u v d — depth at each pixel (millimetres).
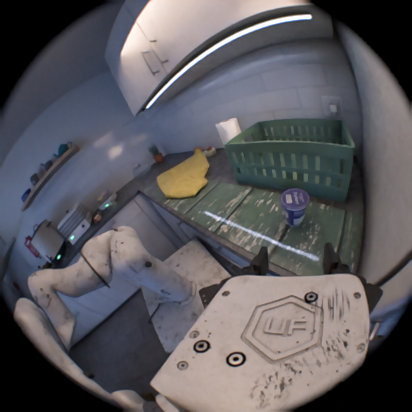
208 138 1009
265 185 457
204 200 548
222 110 737
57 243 770
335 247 207
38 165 682
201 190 618
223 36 195
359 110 216
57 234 825
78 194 1124
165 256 1392
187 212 532
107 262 274
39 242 573
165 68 349
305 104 399
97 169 1224
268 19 85
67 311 140
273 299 59
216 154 927
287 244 277
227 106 692
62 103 661
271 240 305
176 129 1198
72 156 985
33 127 470
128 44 285
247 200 448
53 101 540
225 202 487
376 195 157
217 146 1007
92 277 215
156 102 799
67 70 339
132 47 299
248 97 566
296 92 387
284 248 274
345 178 228
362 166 300
